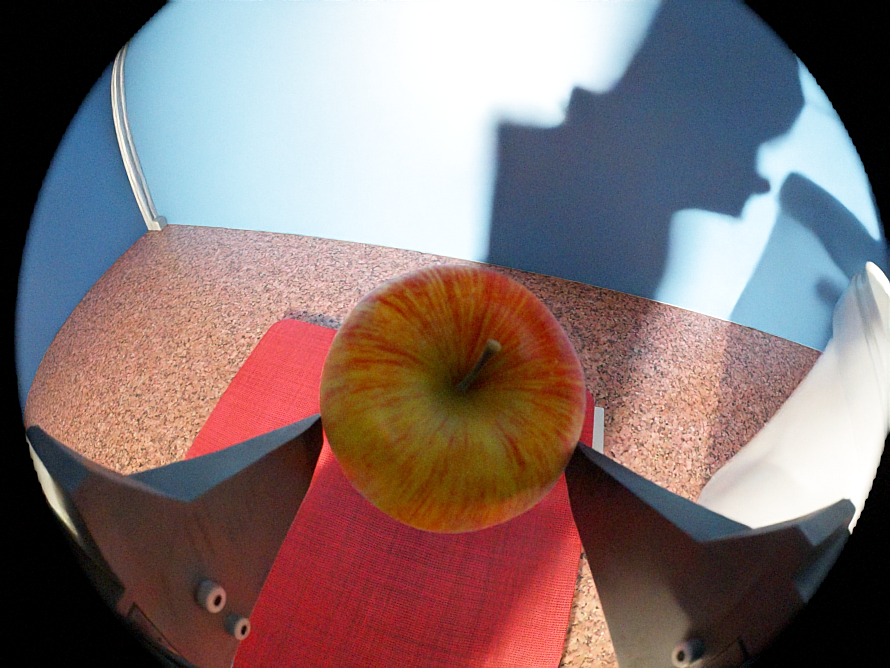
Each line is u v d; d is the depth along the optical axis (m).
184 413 0.243
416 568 0.184
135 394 0.249
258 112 0.296
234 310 0.322
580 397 0.084
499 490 0.072
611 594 0.067
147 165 0.371
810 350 0.307
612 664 0.139
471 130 0.276
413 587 0.176
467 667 0.144
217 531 0.050
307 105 0.285
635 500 0.067
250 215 0.404
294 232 0.408
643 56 0.191
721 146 0.217
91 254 0.339
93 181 0.300
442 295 0.085
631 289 0.347
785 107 0.162
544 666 0.142
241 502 0.058
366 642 0.151
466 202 0.329
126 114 0.298
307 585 0.171
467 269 0.090
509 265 0.369
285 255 0.382
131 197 0.389
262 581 0.064
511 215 0.327
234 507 0.056
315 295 0.338
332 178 0.342
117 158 0.332
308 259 0.377
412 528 0.201
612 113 0.233
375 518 0.203
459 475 0.070
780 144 0.189
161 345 0.289
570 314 0.329
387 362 0.077
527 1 0.185
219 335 0.300
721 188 0.242
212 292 0.340
